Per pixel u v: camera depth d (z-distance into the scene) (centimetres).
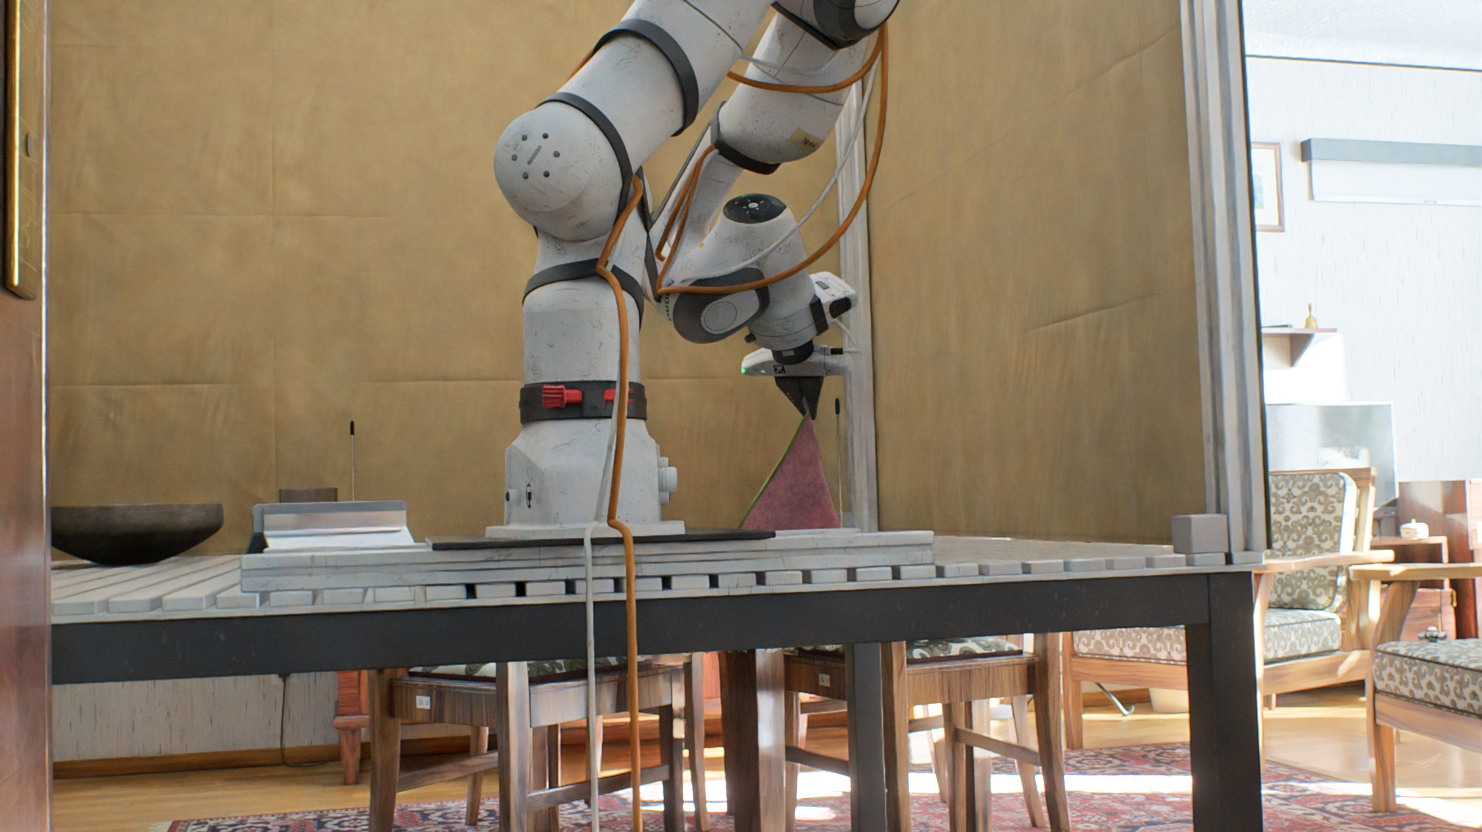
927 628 131.8
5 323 55.6
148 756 458.2
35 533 60.4
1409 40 585.4
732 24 134.7
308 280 237.7
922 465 231.6
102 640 116.3
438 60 244.6
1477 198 600.2
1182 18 144.6
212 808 401.0
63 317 228.5
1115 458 169.0
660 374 249.6
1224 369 139.0
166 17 234.8
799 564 129.7
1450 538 543.2
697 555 128.3
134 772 456.7
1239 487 138.6
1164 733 477.6
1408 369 588.0
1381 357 585.1
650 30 132.7
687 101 134.9
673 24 133.3
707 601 127.5
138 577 158.5
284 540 175.4
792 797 299.9
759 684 271.6
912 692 269.1
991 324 203.5
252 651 118.8
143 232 232.1
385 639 121.2
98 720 456.4
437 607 121.4
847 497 255.7
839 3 137.7
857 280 254.7
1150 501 160.8
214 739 464.8
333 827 370.5
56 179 229.6
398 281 240.5
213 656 118.1
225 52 237.0
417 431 239.6
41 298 62.3
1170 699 521.1
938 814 365.6
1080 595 135.3
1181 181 153.4
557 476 125.8
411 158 242.4
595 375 133.7
